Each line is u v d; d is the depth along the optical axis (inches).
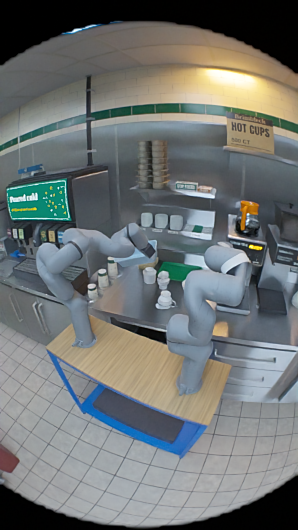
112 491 36.73
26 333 86.82
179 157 61.08
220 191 62.06
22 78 33.76
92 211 65.70
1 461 30.82
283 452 38.80
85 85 54.61
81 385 74.38
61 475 39.71
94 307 58.57
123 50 31.36
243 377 53.96
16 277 72.66
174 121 55.04
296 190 51.46
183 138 57.36
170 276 70.49
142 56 36.81
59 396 69.07
